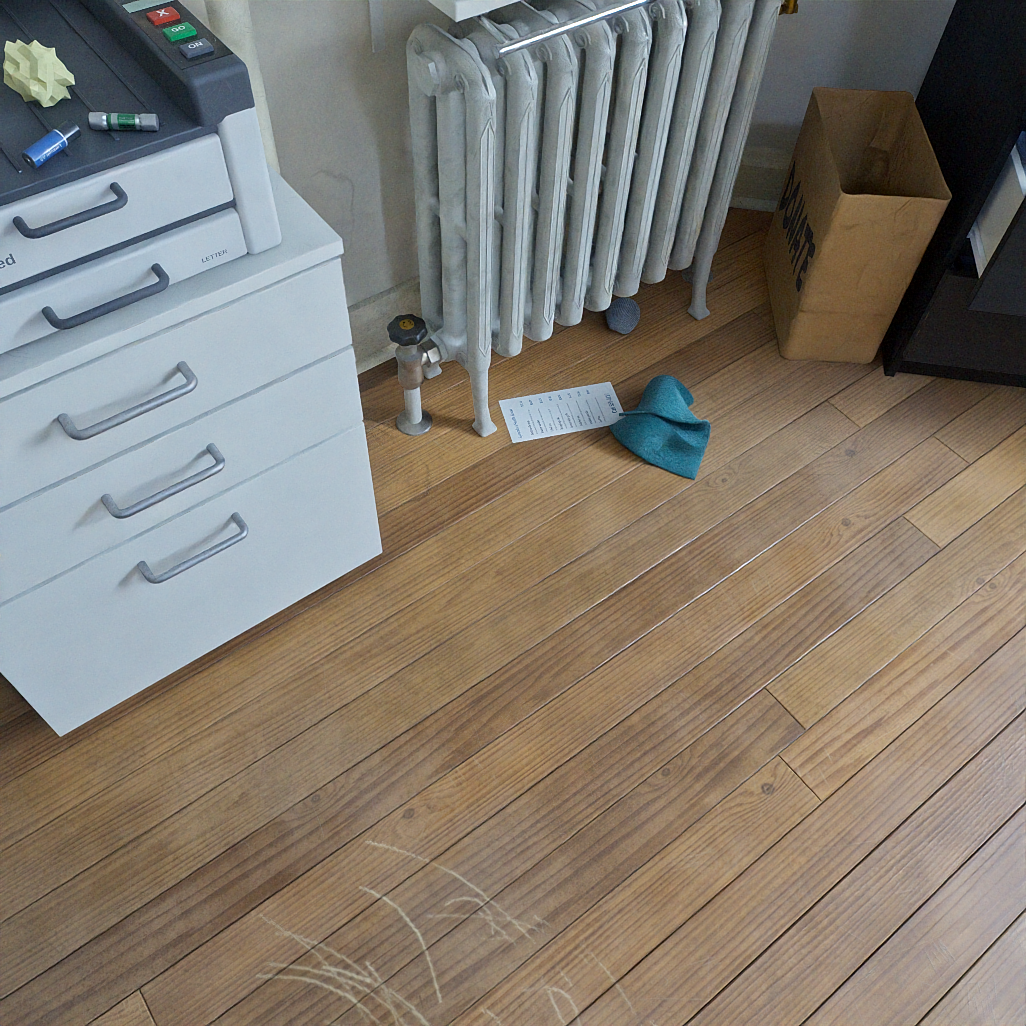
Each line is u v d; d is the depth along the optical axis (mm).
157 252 835
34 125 778
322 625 1386
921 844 1229
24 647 1061
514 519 1511
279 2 1172
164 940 1129
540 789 1254
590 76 1223
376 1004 1097
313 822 1217
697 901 1177
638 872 1195
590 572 1458
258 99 1147
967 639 1412
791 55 1773
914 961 1146
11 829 1198
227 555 1177
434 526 1498
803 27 1729
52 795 1225
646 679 1354
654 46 1369
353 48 1279
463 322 1495
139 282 844
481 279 1347
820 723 1324
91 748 1264
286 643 1367
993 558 1501
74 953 1117
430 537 1486
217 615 1252
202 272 902
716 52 1364
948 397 1706
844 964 1141
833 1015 1108
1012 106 1328
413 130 1277
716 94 1403
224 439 1032
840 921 1170
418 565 1453
